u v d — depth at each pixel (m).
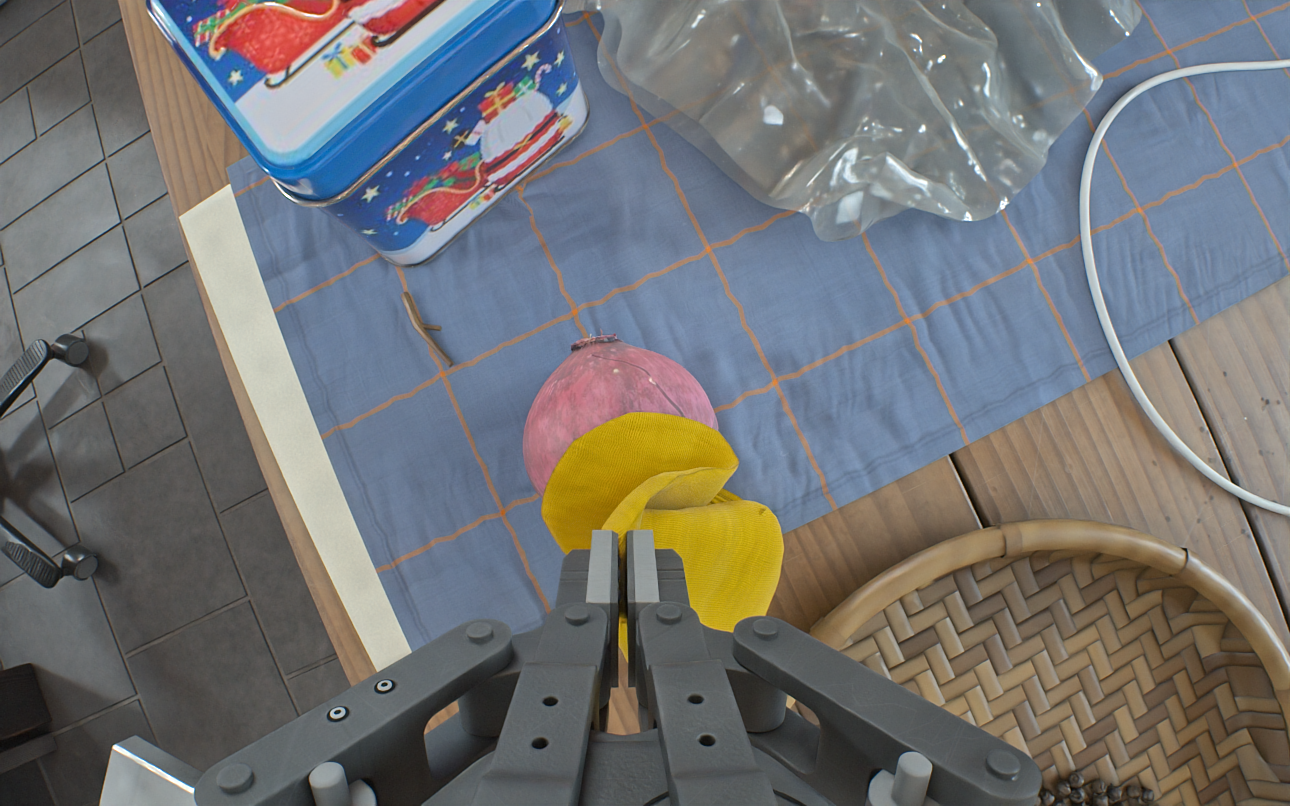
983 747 0.096
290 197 0.219
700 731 0.094
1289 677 0.242
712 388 0.293
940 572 0.254
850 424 0.289
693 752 0.090
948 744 0.097
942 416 0.288
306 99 0.201
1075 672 0.274
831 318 0.293
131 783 0.274
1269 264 0.285
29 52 1.170
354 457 0.297
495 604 0.289
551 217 0.301
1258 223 0.287
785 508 0.288
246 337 0.304
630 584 0.145
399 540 0.293
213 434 1.086
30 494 1.094
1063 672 0.274
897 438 0.288
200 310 1.104
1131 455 0.284
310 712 0.101
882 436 0.288
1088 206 0.287
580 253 0.299
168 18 0.206
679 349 0.294
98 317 1.116
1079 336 0.287
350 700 0.104
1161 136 0.292
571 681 0.104
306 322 0.303
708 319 0.295
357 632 0.292
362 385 0.299
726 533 0.197
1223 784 0.266
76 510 1.087
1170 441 0.280
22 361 1.011
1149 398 0.285
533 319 0.298
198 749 1.046
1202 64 0.294
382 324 0.301
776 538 0.209
